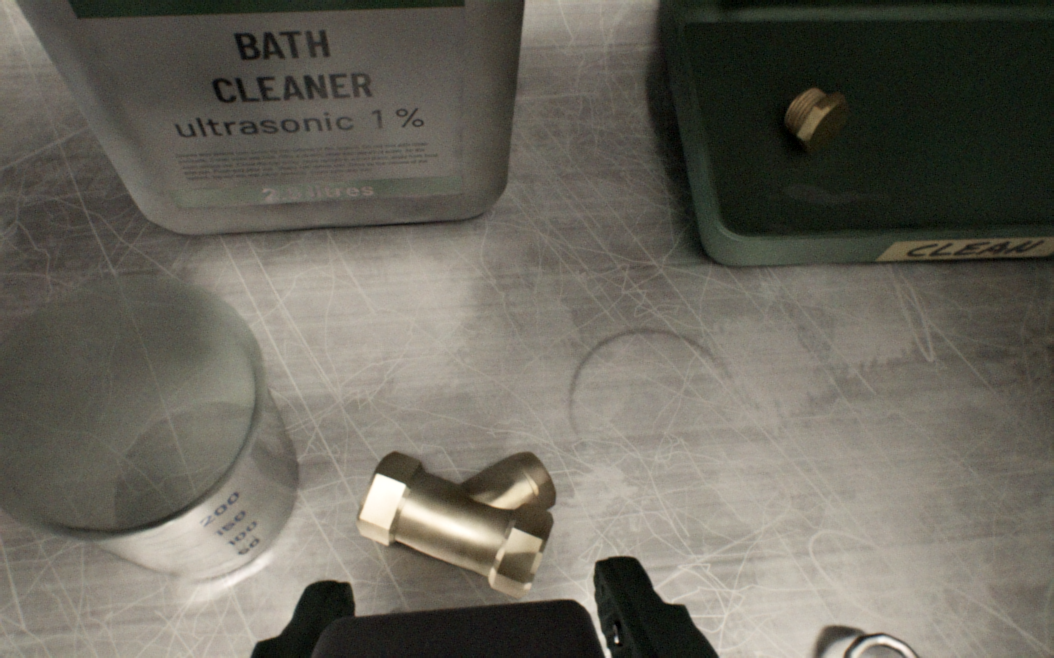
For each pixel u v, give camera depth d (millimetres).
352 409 315
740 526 305
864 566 301
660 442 316
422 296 336
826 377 332
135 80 254
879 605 296
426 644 90
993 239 335
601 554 297
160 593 283
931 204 366
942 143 381
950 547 306
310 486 301
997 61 405
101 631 277
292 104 271
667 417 321
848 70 397
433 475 306
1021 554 307
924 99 392
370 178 310
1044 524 312
